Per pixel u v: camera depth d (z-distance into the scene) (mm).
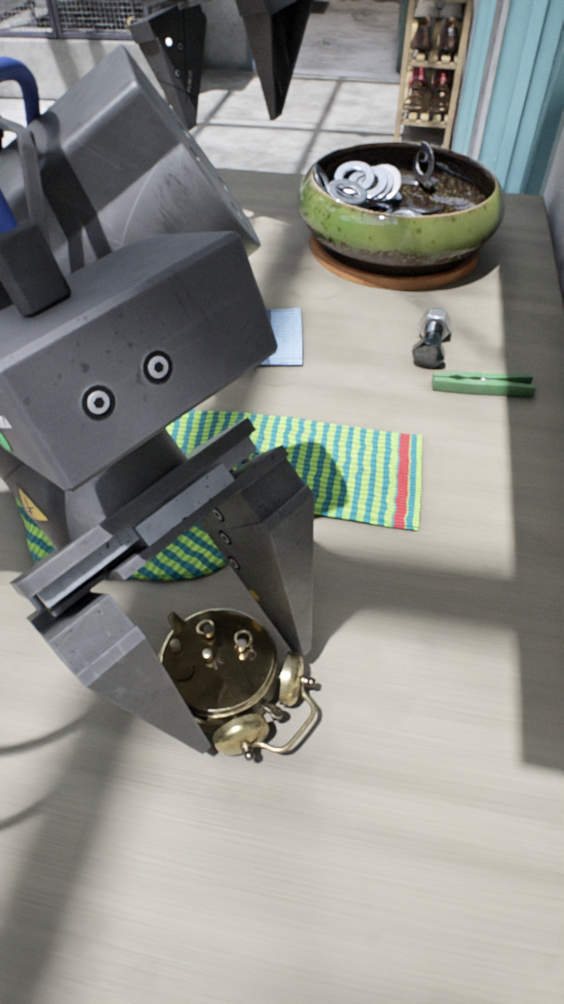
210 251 143
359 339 498
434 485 396
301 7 482
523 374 454
